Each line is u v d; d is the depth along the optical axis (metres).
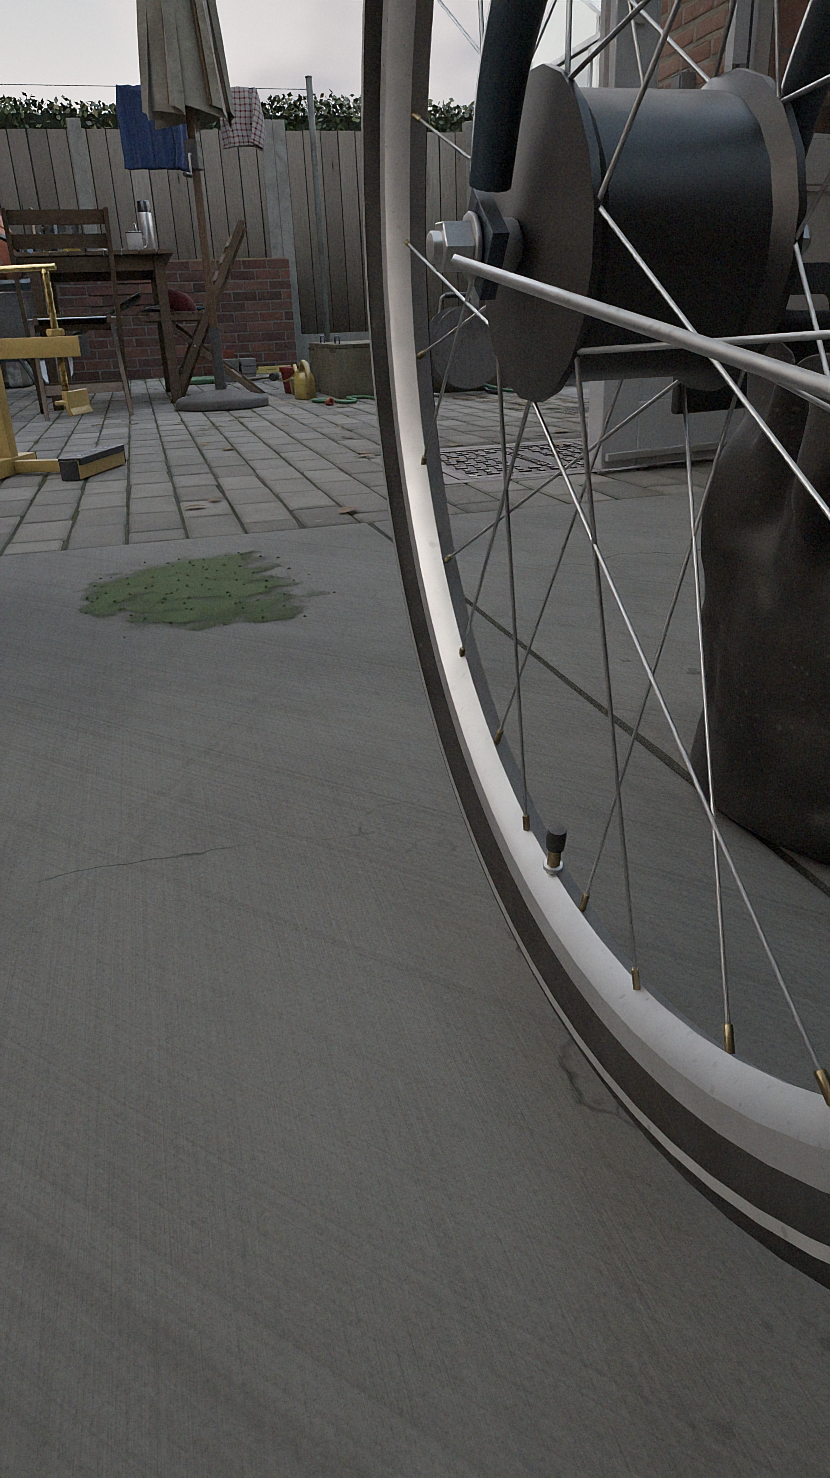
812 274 0.732
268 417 4.145
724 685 0.691
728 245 0.302
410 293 0.598
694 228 0.297
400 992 0.563
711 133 0.297
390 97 0.548
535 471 2.437
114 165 7.404
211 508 2.105
